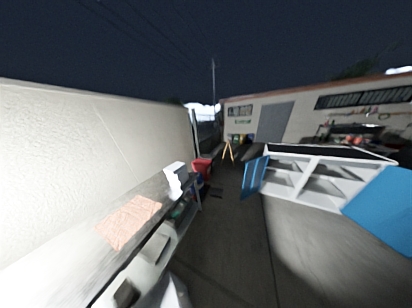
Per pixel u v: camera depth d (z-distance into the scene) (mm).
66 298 358
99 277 402
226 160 3169
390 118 3068
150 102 1307
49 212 706
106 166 973
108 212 705
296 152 1260
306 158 1192
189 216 1197
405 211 833
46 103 645
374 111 3046
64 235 574
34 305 349
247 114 4585
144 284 715
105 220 645
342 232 1090
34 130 620
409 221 825
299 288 765
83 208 861
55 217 732
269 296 741
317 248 979
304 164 1313
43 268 442
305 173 1273
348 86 3084
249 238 1102
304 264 883
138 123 1209
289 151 1311
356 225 1145
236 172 2437
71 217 804
